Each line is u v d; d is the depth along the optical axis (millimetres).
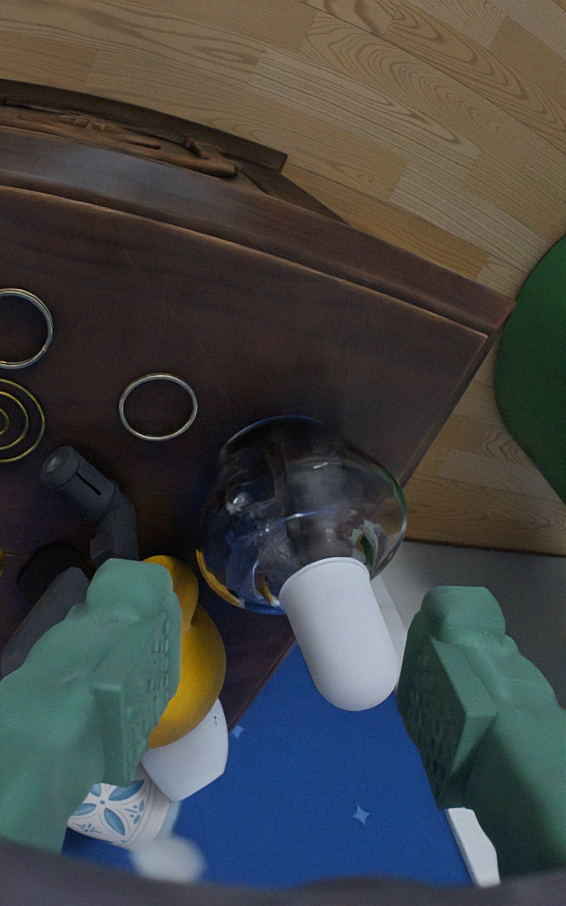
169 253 181
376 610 185
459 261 765
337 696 168
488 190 701
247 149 509
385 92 589
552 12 528
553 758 69
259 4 489
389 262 210
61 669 88
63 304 183
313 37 528
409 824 609
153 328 198
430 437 266
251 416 232
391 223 708
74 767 73
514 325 819
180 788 281
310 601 185
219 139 497
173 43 502
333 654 170
